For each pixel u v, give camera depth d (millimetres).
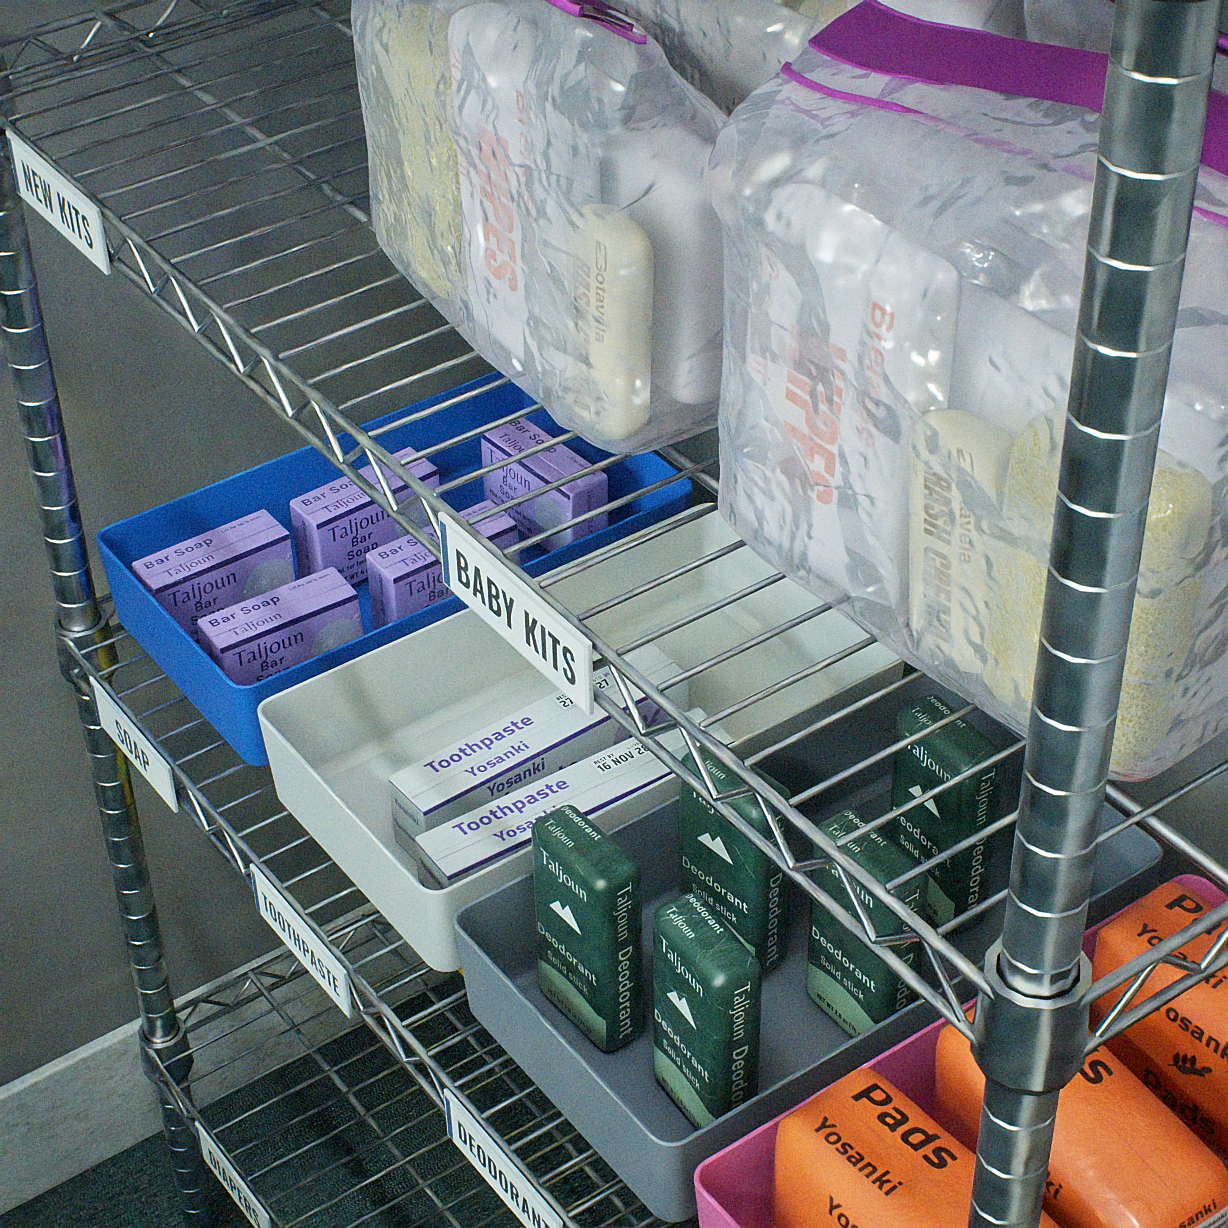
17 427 1600
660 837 1312
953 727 1258
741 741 1340
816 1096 1092
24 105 1482
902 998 1221
